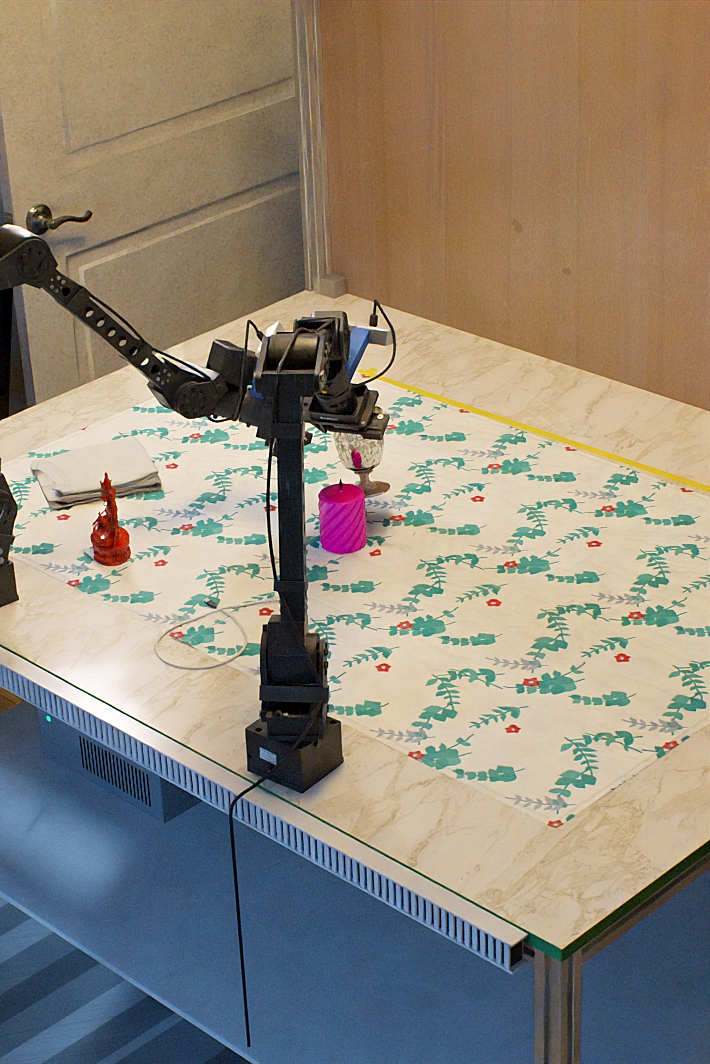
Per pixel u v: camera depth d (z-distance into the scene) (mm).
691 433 3803
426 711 3094
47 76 4511
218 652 3266
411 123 4136
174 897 3701
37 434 3956
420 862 2795
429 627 3291
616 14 3698
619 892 2718
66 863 3802
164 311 4932
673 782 2912
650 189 3785
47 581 3485
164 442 3895
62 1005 3826
